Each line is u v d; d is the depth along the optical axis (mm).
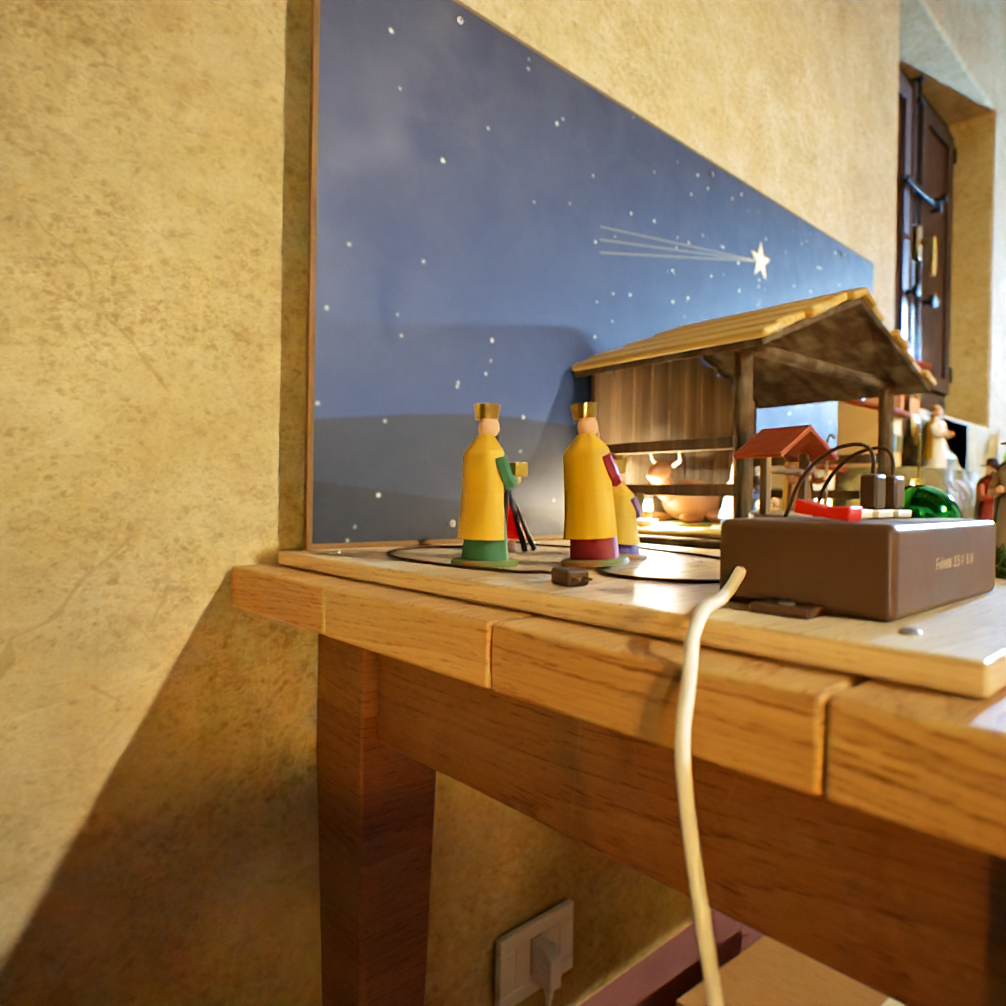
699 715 239
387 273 611
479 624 326
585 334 790
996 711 195
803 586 288
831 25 1293
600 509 449
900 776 193
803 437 539
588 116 788
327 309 573
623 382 806
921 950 243
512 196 711
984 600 333
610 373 792
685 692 232
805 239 1162
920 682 216
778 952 945
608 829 347
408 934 533
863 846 258
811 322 649
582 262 785
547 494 752
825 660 237
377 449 607
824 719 211
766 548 300
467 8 668
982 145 2097
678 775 226
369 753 503
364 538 600
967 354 2122
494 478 452
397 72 615
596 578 399
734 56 1062
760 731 223
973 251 2113
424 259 638
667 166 893
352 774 507
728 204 995
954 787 183
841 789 204
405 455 627
